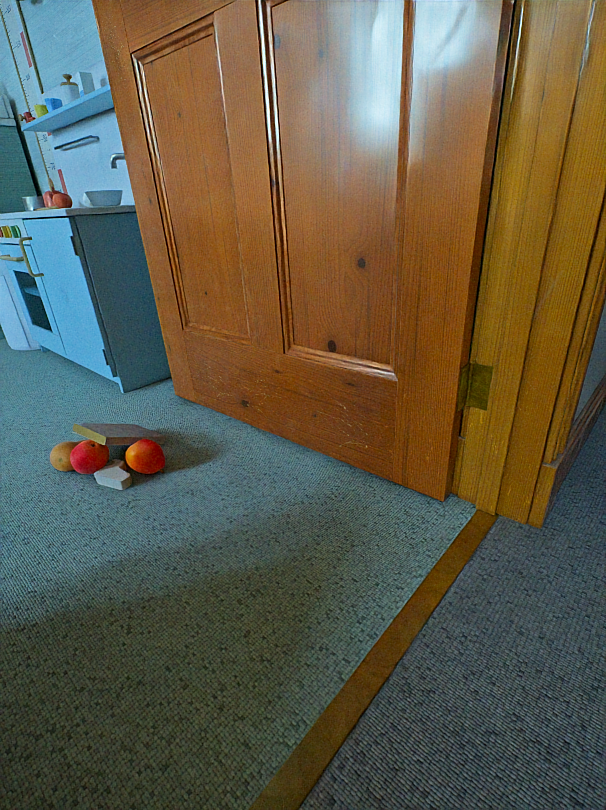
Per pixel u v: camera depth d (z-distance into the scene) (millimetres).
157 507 800
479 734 438
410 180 581
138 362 1319
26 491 870
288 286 814
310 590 611
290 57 640
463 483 758
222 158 804
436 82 517
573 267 528
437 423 700
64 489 869
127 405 1228
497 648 519
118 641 555
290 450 958
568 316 551
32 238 1299
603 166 474
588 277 526
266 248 801
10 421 1174
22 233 1349
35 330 1648
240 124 732
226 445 993
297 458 926
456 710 459
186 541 715
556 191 503
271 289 833
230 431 1054
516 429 655
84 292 1179
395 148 590
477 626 547
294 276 798
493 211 570
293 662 517
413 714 458
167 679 507
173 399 1249
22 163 1868
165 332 1156
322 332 805
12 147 1828
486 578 613
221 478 874
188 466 921
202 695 488
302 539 704
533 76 486
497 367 639
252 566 657
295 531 722
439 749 428
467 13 473
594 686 474
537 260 542
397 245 639
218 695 487
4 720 475
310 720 458
